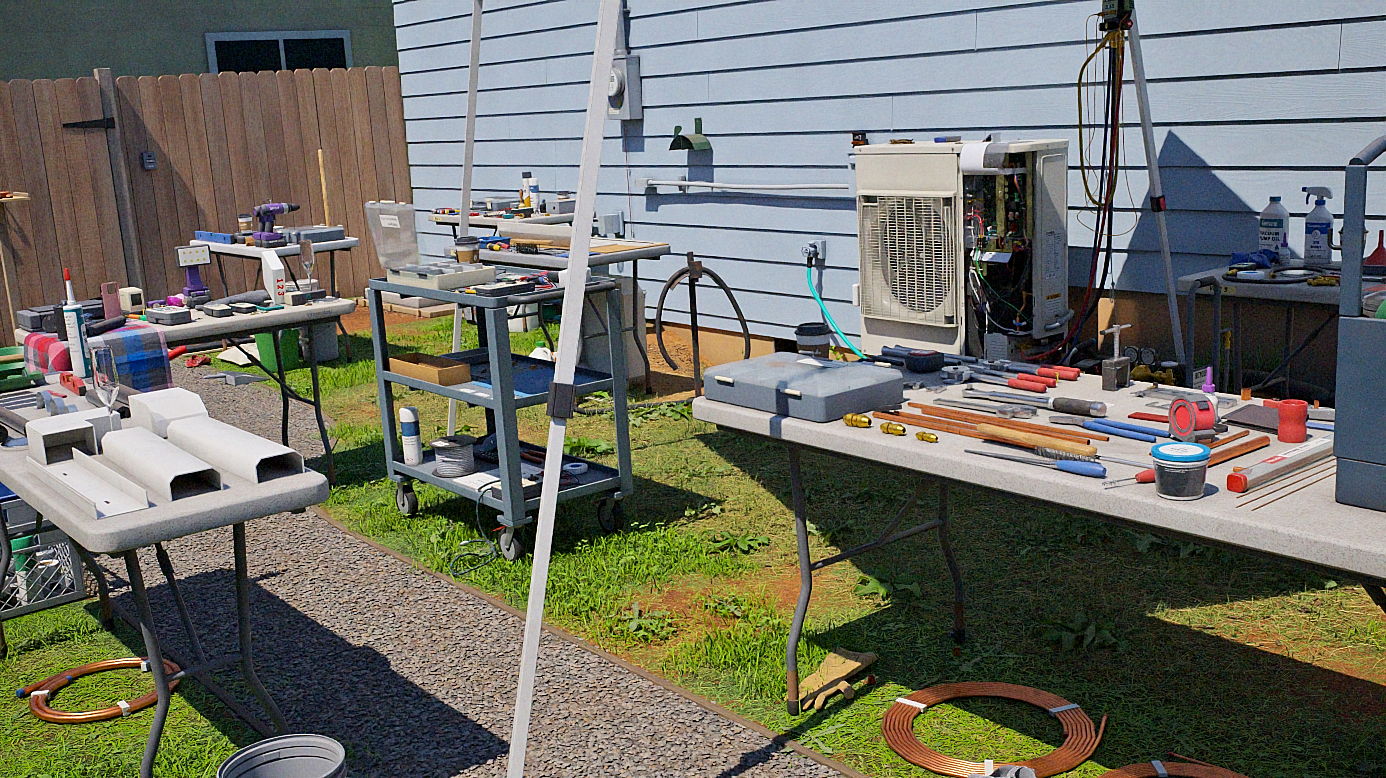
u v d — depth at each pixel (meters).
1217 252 5.527
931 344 6.064
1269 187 5.311
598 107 2.440
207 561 4.596
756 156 7.611
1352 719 3.009
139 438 2.891
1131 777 2.803
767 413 2.986
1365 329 2.065
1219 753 2.897
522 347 8.239
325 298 5.252
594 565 4.310
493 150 9.819
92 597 4.303
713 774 2.947
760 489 5.024
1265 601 3.696
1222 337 5.407
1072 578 3.951
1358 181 2.033
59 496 2.660
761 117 7.524
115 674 3.681
